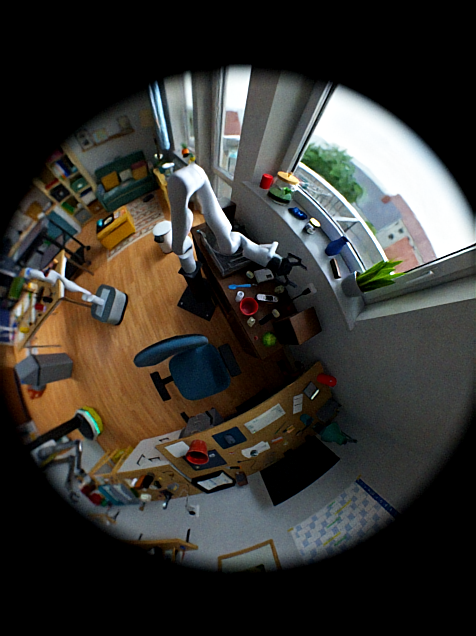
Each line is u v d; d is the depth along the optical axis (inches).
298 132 8.82
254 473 28.89
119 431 41.44
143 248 60.43
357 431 24.40
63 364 32.33
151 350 19.51
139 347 54.06
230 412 57.24
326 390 36.98
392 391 14.38
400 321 11.51
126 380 49.59
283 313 38.06
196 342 23.66
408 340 10.53
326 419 32.17
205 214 13.95
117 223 43.02
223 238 17.36
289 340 30.45
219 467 27.11
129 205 61.61
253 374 61.84
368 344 19.65
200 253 51.56
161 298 59.34
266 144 12.53
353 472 13.19
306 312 28.22
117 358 50.23
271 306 37.72
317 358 41.27
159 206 65.74
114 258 55.91
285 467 21.96
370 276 15.00
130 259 58.16
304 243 22.32
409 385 10.48
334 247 19.90
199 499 19.68
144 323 56.19
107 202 45.67
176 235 18.28
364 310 22.27
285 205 23.73
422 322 7.81
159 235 46.49
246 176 22.93
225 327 62.77
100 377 45.34
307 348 45.01
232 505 16.64
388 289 15.74
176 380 39.26
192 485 22.71
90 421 30.98
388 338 14.52
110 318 43.77
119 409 44.98
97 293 41.66
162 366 55.17
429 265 6.61
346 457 18.71
